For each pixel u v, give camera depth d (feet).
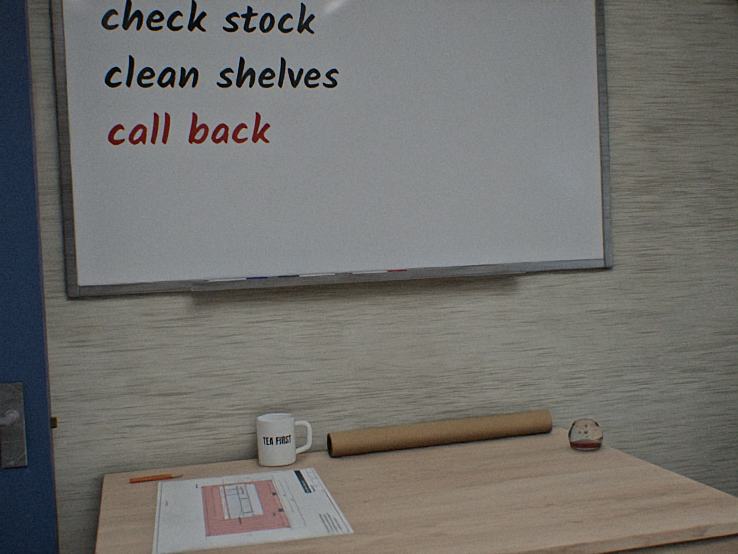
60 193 5.820
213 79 6.019
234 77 6.055
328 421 6.319
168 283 5.960
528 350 6.702
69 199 5.786
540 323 6.721
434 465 5.724
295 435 6.261
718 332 7.122
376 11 6.298
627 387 6.924
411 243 6.407
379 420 6.416
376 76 6.310
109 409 5.933
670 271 6.996
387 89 6.333
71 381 5.867
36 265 5.245
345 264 6.286
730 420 7.171
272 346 6.203
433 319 6.502
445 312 6.524
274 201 6.146
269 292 6.189
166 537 4.495
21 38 5.194
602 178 6.767
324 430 6.313
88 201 5.832
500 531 4.370
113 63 5.851
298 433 6.266
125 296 5.942
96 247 5.852
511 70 6.572
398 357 6.441
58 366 5.844
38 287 5.251
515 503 4.822
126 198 5.893
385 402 6.424
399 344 6.440
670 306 7.004
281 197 6.157
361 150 6.295
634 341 6.930
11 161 5.200
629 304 6.911
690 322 7.054
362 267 6.318
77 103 5.799
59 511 5.868
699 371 7.086
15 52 5.189
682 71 6.980
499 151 6.563
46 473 5.289
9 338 5.223
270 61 6.115
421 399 6.494
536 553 4.114
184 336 6.047
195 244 6.015
